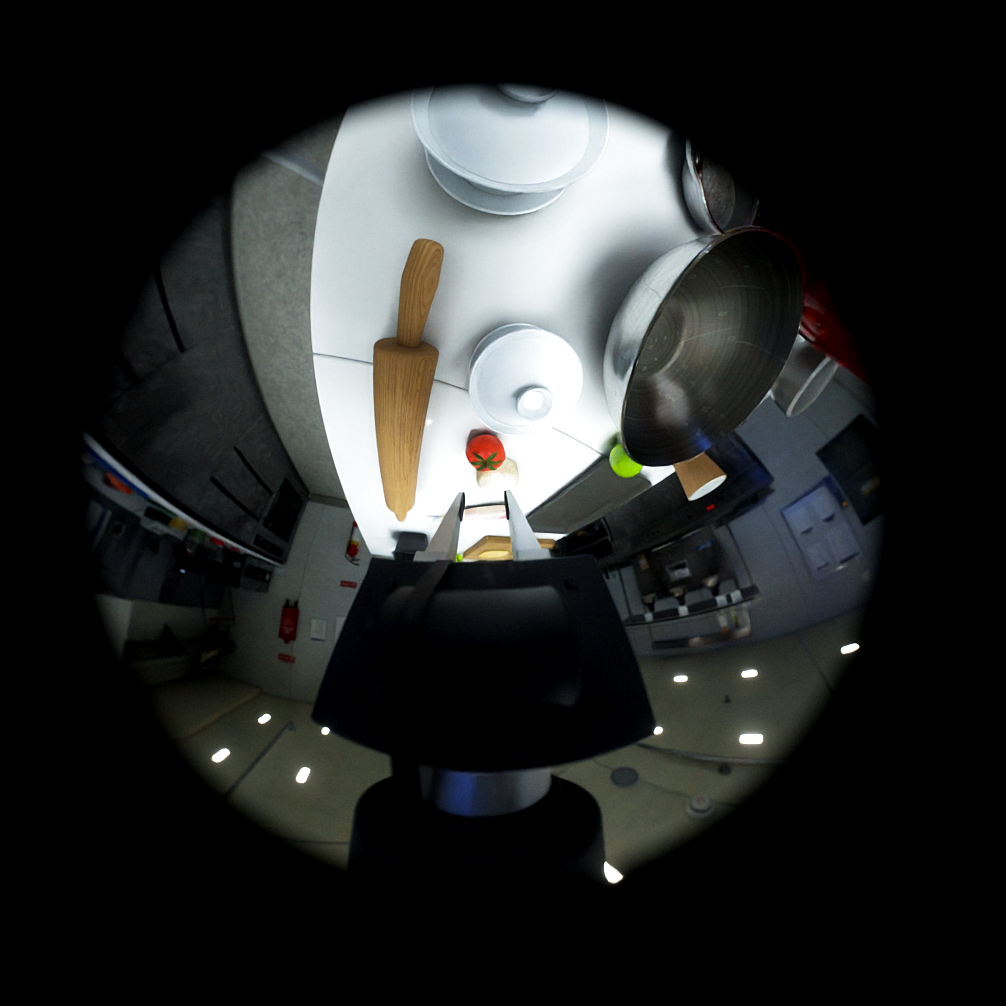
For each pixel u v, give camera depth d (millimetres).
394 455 198
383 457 203
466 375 182
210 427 353
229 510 555
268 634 784
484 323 136
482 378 131
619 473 256
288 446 1078
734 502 673
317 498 1681
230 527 562
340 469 285
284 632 864
